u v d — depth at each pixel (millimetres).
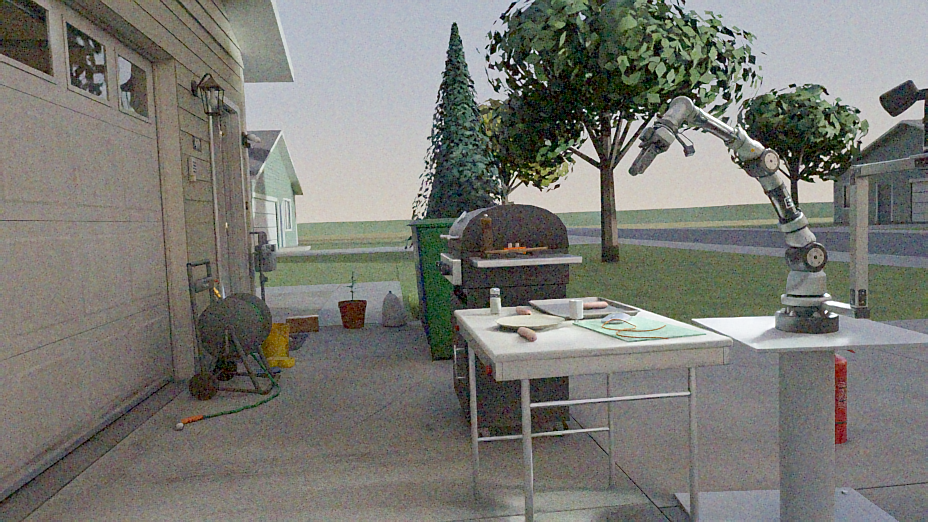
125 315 3632
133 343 3725
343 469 2666
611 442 2355
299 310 7827
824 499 1901
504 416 2873
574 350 1543
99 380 3270
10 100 2612
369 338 5725
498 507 2258
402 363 4648
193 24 4714
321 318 7063
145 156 4037
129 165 3775
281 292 10104
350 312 6270
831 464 1905
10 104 2611
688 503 2208
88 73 5824
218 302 3883
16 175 2623
